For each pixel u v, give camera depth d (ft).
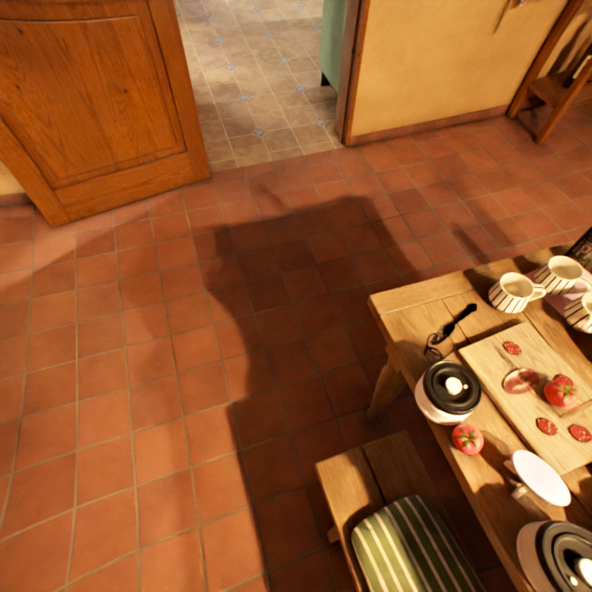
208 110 9.464
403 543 3.177
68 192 6.867
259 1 12.775
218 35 11.526
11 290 6.454
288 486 4.899
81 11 5.419
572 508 2.604
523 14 7.857
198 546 4.546
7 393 5.511
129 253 6.944
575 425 2.817
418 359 3.144
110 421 5.306
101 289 6.501
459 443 2.681
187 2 12.528
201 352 5.893
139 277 6.655
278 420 5.345
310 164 8.437
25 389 5.542
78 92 5.926
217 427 5.280
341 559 4.504
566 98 8.149
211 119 9.265
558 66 9.062
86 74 5.825
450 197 7.923
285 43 11.380
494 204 7.825
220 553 4.512
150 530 4.627
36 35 5.377
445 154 8.692
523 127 9.259
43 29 5.368
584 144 8.872
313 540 4.595
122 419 5.323
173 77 6.381
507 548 2.466
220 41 11.342
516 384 2.975
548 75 9.146
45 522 4.691
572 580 2.224
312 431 5.273
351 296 6.525
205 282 6.627
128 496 4.815
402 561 3.108
